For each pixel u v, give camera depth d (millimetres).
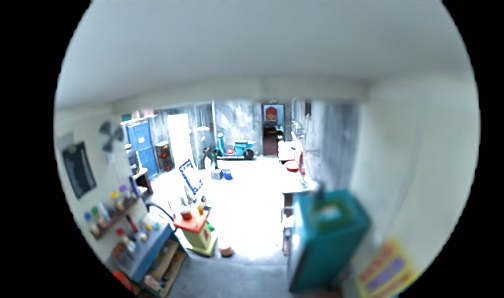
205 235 1796
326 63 554
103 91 441
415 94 471
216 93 1012
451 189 169
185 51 328
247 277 1312
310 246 750
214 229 2311
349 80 965
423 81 401
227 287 1080
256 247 1949
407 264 208
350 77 879
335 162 1695
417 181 435
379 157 842
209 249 1713
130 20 107
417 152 471
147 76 489
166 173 4356
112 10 58
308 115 3458
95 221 418
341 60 478
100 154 824
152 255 833
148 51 249
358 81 962
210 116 5938
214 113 5905
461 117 161
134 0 73
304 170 3150
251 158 5814
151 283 467
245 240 2106
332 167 1785
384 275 320
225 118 5983
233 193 3633
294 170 3265
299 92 996
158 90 1016
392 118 707
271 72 829
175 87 1010
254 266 1537
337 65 570
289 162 3558
